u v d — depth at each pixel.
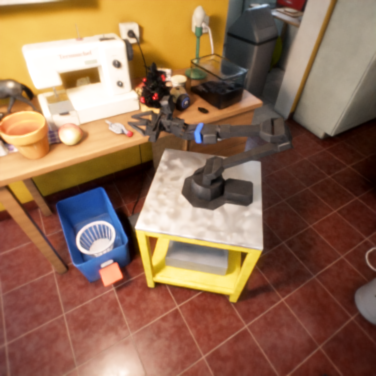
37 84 0.952
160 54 1.456
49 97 1.087
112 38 1.011
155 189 1.075
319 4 1.936
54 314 1.270
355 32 1.847
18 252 1.481
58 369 1.123
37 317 1.257
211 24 1.498
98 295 1.343
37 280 1.378
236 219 0.992
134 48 1.359
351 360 1.203
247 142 2.307
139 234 0.975
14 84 0.985
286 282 1.443
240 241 0.927
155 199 1.039
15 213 0.995
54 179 1.634
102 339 1.208
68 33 1.164
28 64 0.907
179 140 1.332
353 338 1.267
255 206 1.041
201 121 1.170
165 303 1.333
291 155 2.214
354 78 1.963
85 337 1.210
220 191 1.033
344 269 1.516
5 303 1.293
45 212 1.632
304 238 1.648
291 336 1.259
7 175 0.874
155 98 1.010
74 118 1.061
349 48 1.919
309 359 1.197
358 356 1.216
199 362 1.167
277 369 1.164
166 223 0.963
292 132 2.451
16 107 1.158
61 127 0.960
